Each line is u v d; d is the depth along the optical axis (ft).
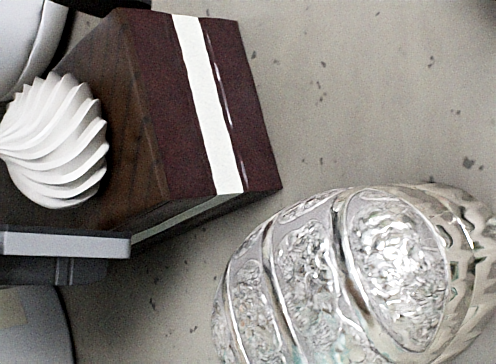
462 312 0.445
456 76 0.495
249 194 0.610
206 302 0.726
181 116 0.579
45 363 0.911
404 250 0.416
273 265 0.475
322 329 0.445
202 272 0.728
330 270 0.439
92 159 0.564
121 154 0.580
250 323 0.492
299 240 0.459
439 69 0.505
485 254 0.453
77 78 0.626
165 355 0.789
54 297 0.953
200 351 0.740
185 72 0.600
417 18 0.516
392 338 0.424
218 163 0.591
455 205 0.463
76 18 0.889
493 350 0.487
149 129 0.554
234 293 0.509
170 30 0.602
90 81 0.610
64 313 0.952
